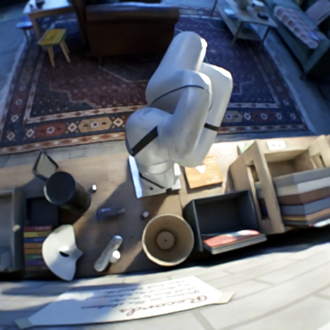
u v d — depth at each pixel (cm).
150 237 68.6
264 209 63.6
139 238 70.4
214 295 27.0
